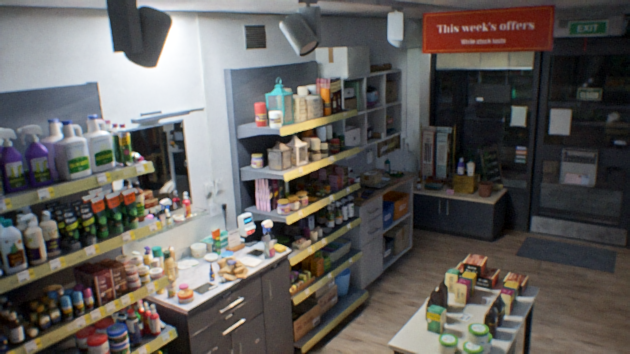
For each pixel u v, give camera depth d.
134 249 3.018
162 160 3.087
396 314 4.261
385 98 4.776
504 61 5.603
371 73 4.557
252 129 3.386
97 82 2.578
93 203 2.295
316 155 3.685
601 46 5.050
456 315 2.809
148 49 1.569
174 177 3.180
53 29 2.468
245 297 3.077
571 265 5.008
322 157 3.761
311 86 3.939
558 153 5.518
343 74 4.172
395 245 5.143
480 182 5.695
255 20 3.649
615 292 4.456
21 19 2.341
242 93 3.468
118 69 2.788
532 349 3.705
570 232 5.641
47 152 2.116
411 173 5.177
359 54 4.292
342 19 4.593
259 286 3.177
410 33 3.164
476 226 5.649
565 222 5.646
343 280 4.274
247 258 3.258
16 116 2.270
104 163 2.330
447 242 5.710
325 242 3.820
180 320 2.733
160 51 1.603
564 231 5.675
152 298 2.829
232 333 3.017
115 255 2.785
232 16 3.455
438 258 5.306
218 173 3.524
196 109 3.289
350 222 4.146
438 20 2.534
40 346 2.078
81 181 2.165
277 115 3.289
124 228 2.451
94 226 2.268
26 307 2.345
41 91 2.348
